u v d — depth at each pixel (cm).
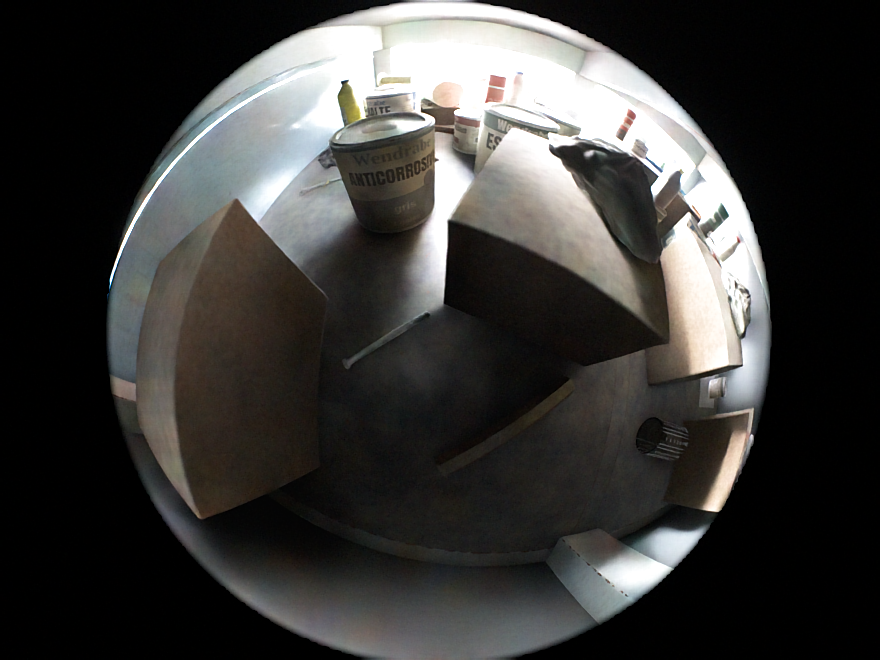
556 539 21.4
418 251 35.5
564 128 28.4
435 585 14.9
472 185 16.7
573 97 34.4
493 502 24.7
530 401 27.3
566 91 33.9
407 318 32.2
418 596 12.0
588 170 13.6
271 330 18.4
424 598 11.7
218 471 7.7
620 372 29.8
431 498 25.0
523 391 29.3
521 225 15.4
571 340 23.9
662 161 28.4
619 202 12.9
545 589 11.3
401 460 26.6
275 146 30.7
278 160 35.3
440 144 47.4
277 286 19.2
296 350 23.4
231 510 12.3
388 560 19.4
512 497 24.8
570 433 27.4
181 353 6.8
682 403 26.9
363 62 28.7
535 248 14.8
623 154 10.2
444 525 23.5
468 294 26.0
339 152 19.8
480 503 24.7
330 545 18.4
